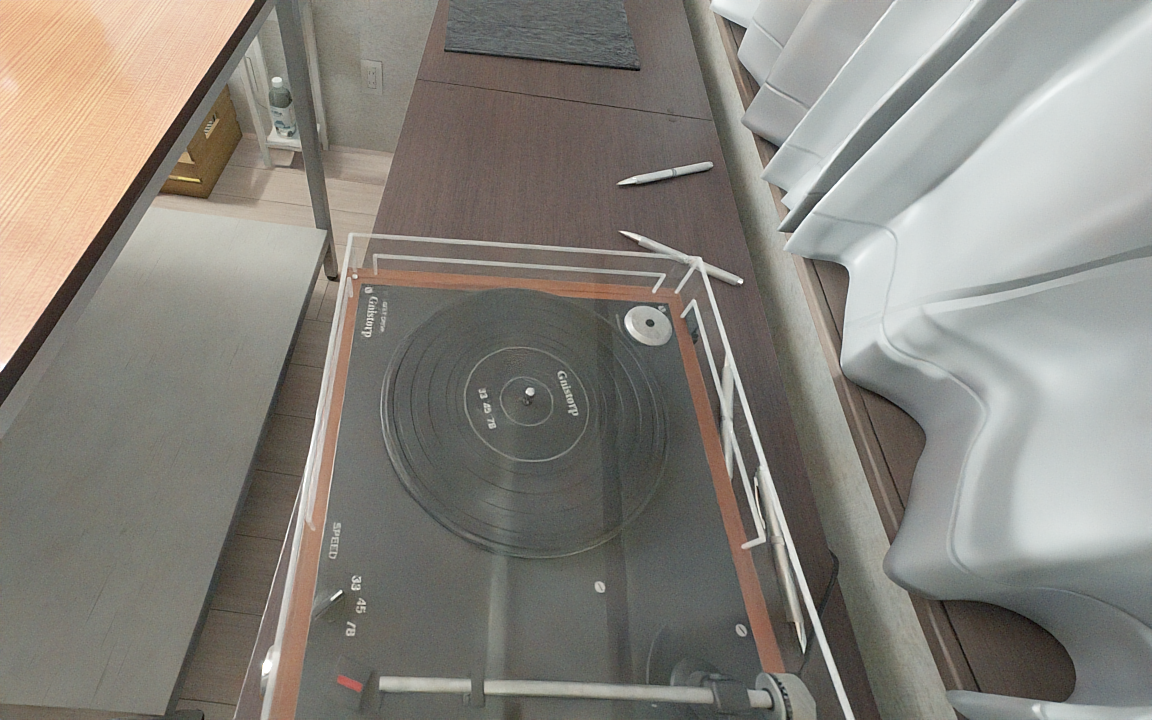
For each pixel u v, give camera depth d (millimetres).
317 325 1555
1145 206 313
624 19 898
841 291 572
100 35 717
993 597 381
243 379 1192
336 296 1618
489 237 597
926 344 430
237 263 1374
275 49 1727
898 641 435
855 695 379
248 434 1122
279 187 1862
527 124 719
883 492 449
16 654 889
